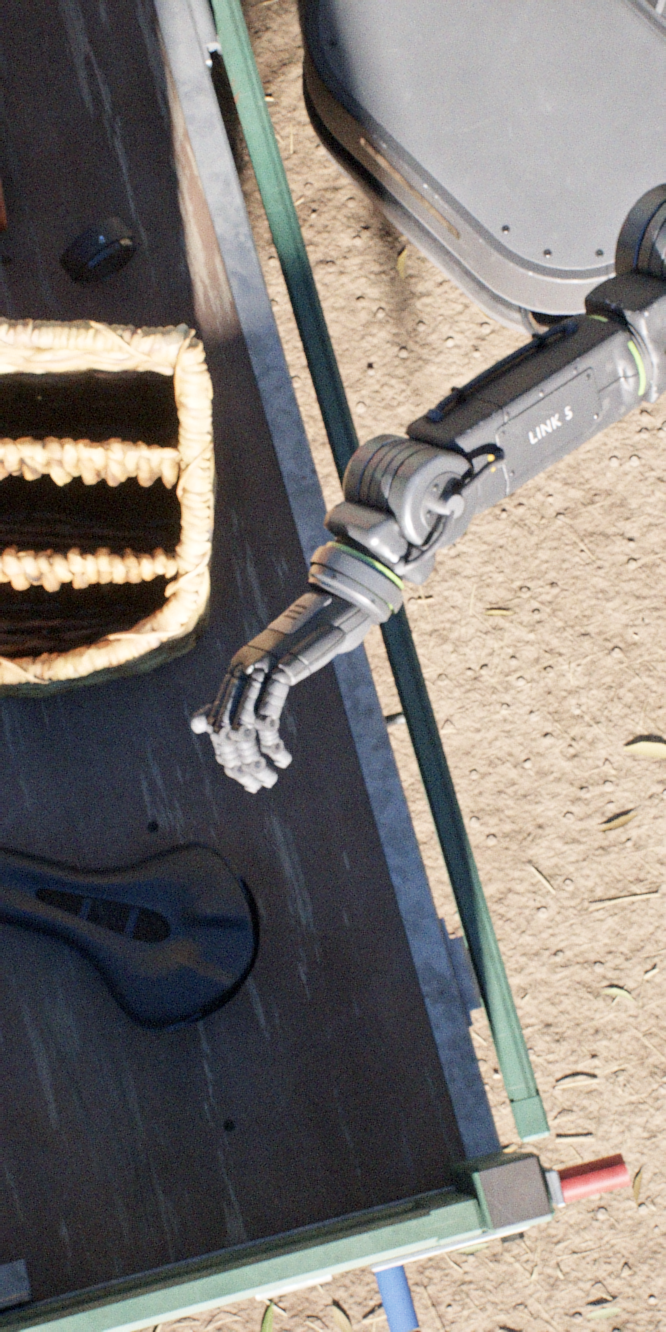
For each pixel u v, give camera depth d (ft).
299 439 7.771
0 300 7.831
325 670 7.665
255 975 7.524
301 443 7.769
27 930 7.455
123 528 7.658
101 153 7.906
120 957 7.375
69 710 7.639
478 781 9.674
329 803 7.603
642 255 6.550
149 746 7.625
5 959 7.524
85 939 7.388
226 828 7.589
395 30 9.263
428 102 9.223
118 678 7.655
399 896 7.561
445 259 9.620
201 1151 7.445
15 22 7.967
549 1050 9.520
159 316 7.828
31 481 7.336
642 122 9.218
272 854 7.579
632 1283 9.398
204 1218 7.416
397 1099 7.473
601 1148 9.468
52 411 7.574
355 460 6.218
